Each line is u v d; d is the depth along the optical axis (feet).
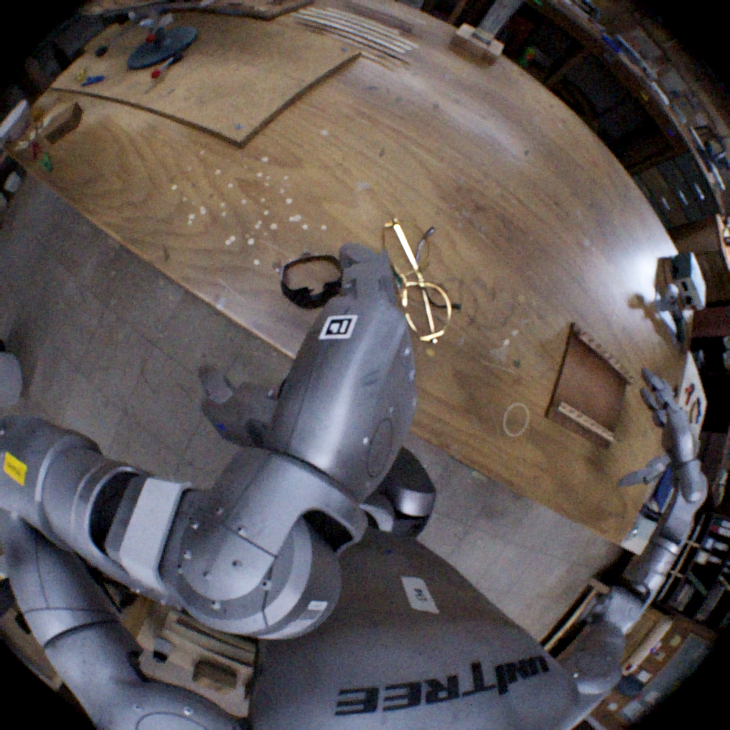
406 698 0.262
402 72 1.167
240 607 0.217
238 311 1.052
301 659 0.344
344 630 0.424
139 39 0.762
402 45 1.075
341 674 0.313
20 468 0.254
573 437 1.356
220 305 1.039
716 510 3.152
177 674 3.104
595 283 1.389
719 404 4.209
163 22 0.585
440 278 1.195
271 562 0.249
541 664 0.327
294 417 0.369
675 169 2.681
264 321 1.071
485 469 1.246
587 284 1.373
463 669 0.328
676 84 1.513
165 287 3.328
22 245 2.637
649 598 0.539
